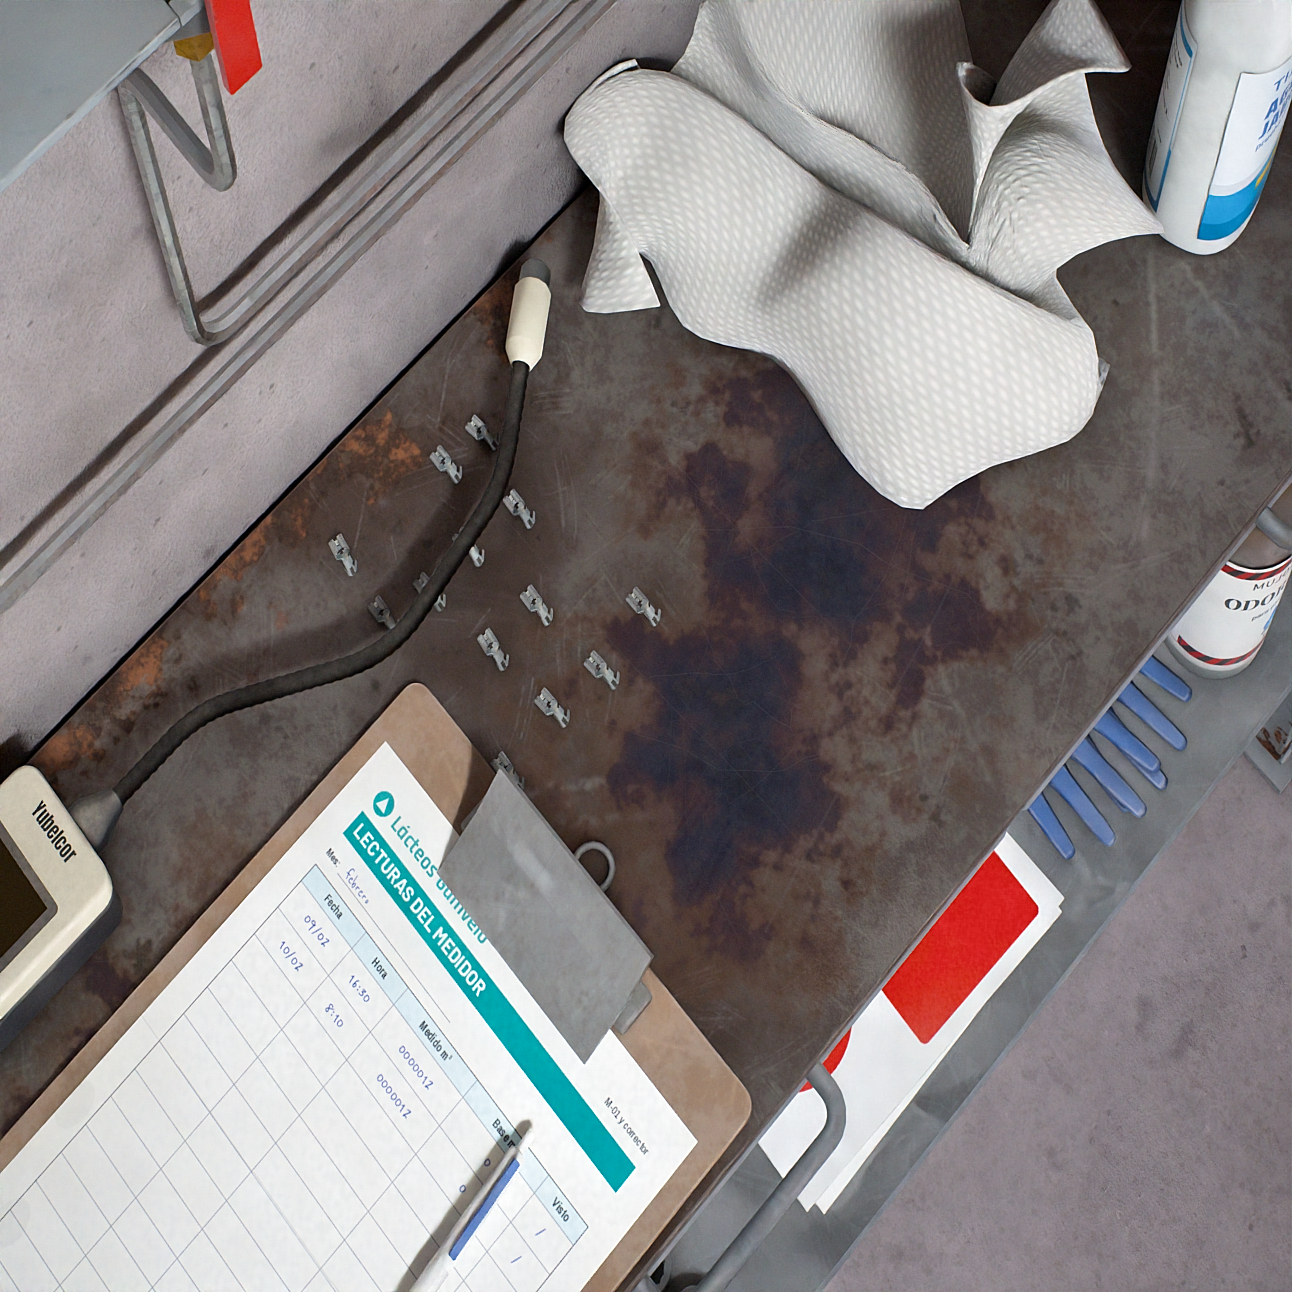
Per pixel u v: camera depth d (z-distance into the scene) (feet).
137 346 3.178
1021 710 3.514
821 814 3.458
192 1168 3.268
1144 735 5.871
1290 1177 6.129
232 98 3.041
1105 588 3.586
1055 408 3.595
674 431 3.698
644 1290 3.579
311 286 3.283
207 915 3.406
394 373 3.749
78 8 2.302
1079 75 3.881
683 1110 3.289
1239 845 6.467
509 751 3.503
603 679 3.544
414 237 3.570
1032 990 5.635
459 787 3.473
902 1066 5.550
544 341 3.762
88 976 3.386
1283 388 3.708
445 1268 3.187
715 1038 3.337
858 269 3.561
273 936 3.390
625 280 3.660
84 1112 3.299
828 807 3.462
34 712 3.481
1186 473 3.656
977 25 3.976
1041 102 3.839
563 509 3.651
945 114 3.854
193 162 2.648
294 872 3.425
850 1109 5.514
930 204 3.637
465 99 3.304
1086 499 3.642
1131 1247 6.069
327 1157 3.270
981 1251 6.072
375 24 3.193
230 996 3.358
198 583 3.639
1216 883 6.428
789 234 3.714
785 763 3.489
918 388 3.571
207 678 3.555
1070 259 3.802
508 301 3.791
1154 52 3.949
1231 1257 6.056
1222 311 3.762
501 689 3.541
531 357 3.675
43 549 3.139
